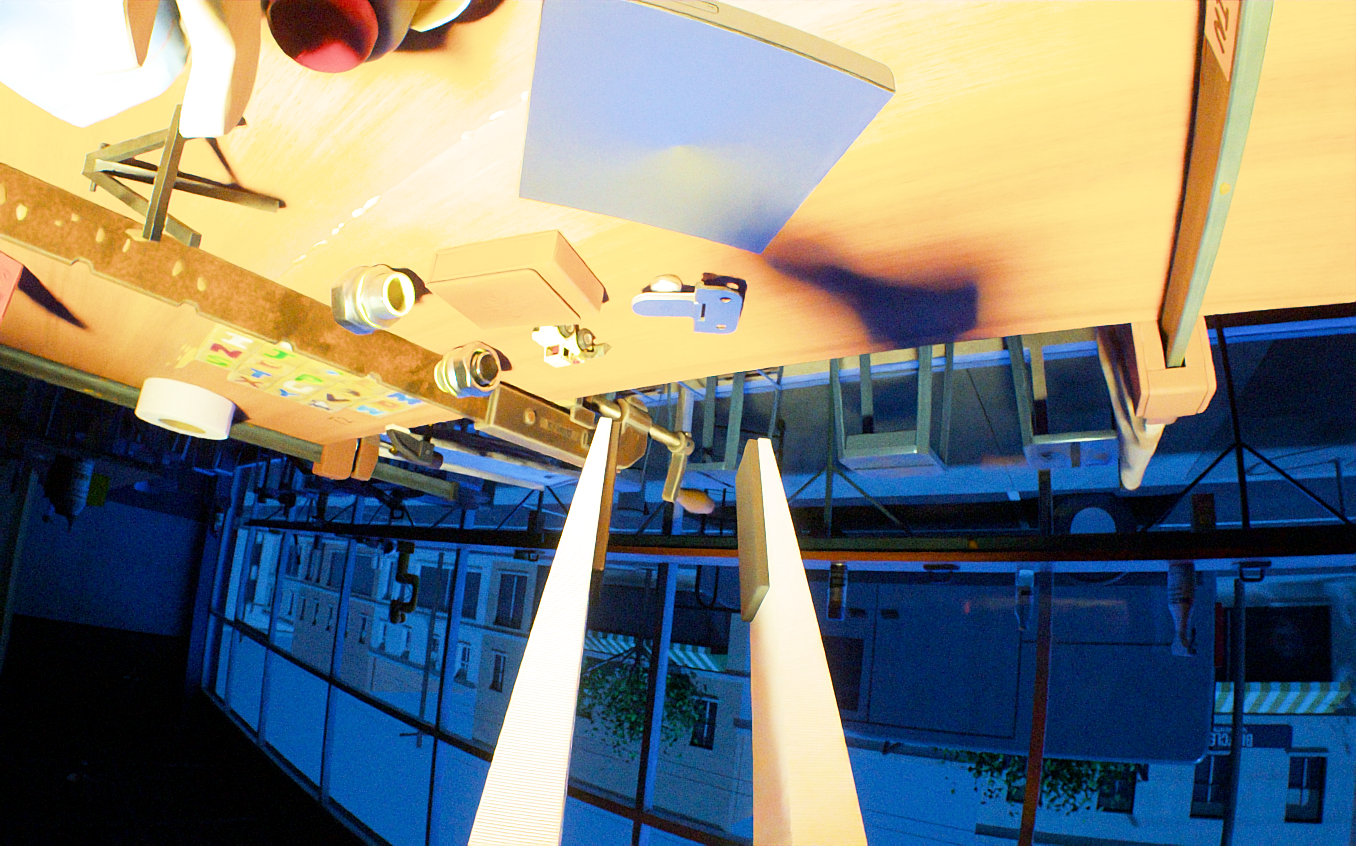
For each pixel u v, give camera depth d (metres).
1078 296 0.354
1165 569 1.643
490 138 0.289
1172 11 0.154
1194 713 3.930
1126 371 0.492
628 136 0.258
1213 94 0.170
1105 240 0.293
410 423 0.879
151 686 6.756
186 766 5.092
